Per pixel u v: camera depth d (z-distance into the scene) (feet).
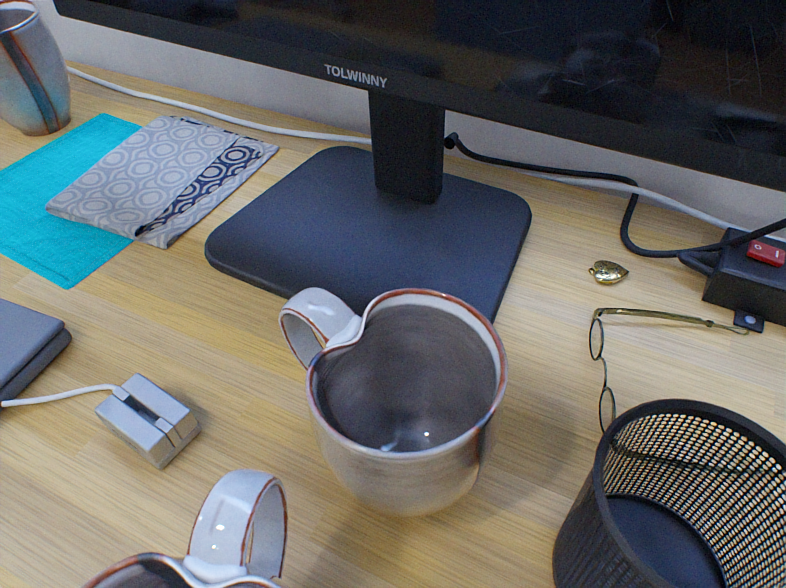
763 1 0.746
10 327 1.217
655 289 1.331
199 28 1.243
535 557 0.940
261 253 1.404
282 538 0.793
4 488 1.050
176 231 1.491
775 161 0.857
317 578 0.928
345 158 1.668
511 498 1.008
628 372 1.178
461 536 0.966
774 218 1.617
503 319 1.284
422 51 1.021
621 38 0.853
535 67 0.942
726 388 1.145
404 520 0.987
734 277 1.220
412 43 1.021
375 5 1.010
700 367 1.181
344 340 0.841
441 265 1.356
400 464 0.714
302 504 1.012
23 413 1.158
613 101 0.915
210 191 1.608
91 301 1.362
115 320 1.319
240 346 1.256
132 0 1.285
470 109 1.048
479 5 0.924
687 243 1.432
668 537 0.943
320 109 2.102
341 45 1.095
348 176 1.607
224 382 1.193
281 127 1.861
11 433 1.127
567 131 0.985
